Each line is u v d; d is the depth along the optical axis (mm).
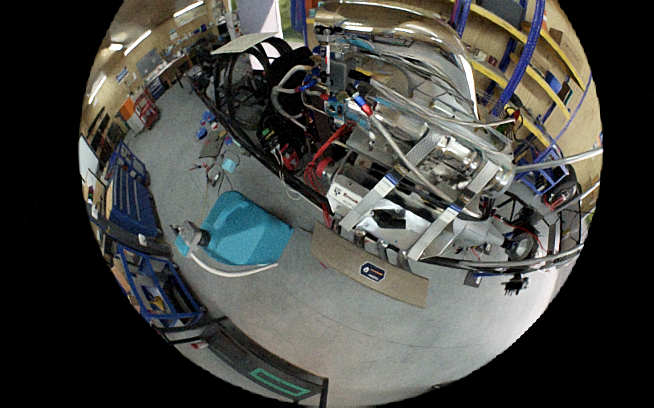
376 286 435
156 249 606
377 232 512
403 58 286
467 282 805
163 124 2087
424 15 212
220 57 749
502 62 1050
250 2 1771
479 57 1177
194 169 1510
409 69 314
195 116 2150
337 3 258
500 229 1064
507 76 1122
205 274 814
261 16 2163
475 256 959
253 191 1416
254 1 1816
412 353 408
